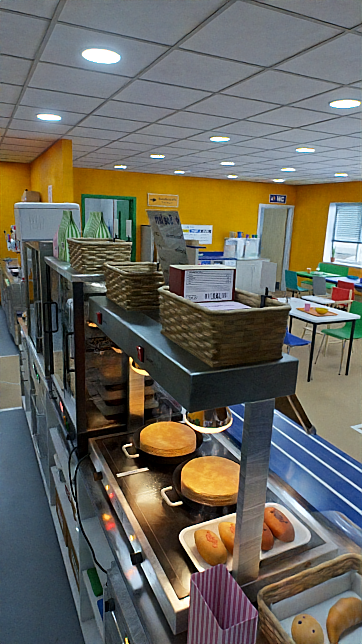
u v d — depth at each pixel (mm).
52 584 2110
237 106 3309
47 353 2303
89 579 1683
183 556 1034
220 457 1363
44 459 2660
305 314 4929
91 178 8374
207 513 1187
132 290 1231
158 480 1327
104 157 6635
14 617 1932
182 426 1563
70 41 2169
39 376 2568
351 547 1201
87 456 1600
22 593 2054
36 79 2819
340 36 1983
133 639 1107
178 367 812
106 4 1771
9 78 2819
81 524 1570
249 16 1829
